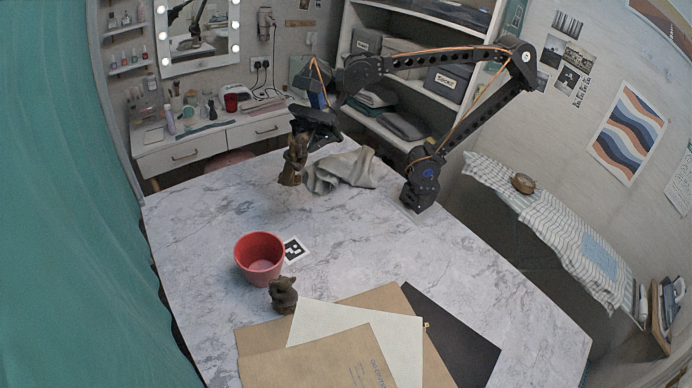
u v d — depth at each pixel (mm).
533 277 1358
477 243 765
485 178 1073
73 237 180
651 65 496
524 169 1222
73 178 210
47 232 122
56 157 173
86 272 177
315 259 645
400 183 921
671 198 582
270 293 471
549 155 1088
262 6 1342
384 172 954
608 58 674
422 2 1023
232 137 1346
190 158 1239
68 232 170
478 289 642
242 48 1453
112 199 397
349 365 456
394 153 1918
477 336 527
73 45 228
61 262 133
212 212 697
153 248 574
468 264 700
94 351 128
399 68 524
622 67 634
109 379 129
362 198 834
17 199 84
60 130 190
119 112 1146
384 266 660
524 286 663
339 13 1712
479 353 496
